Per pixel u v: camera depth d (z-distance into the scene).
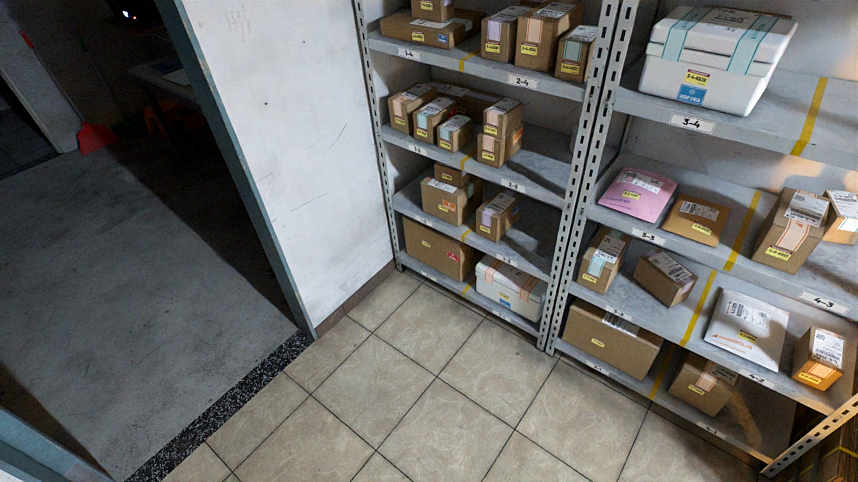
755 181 1.445
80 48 3.449
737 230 1.308
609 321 1.726
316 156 1.697
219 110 1.322
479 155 1.624
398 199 2.126
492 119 1.505
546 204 2.057
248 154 1.458
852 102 1.071
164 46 3.638
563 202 1.466
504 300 2.056
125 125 3.862
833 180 1.311
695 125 1.077
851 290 1.127
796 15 1.155
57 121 3.512
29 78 3.281
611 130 1.652
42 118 3.431
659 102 1.123
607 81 1.146
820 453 1.405
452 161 1.685
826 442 1.429
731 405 1.690
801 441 1.418
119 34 3.612
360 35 1.602
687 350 1.801
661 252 1.619
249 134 1.432
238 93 1.348
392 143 1.849
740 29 1.003
